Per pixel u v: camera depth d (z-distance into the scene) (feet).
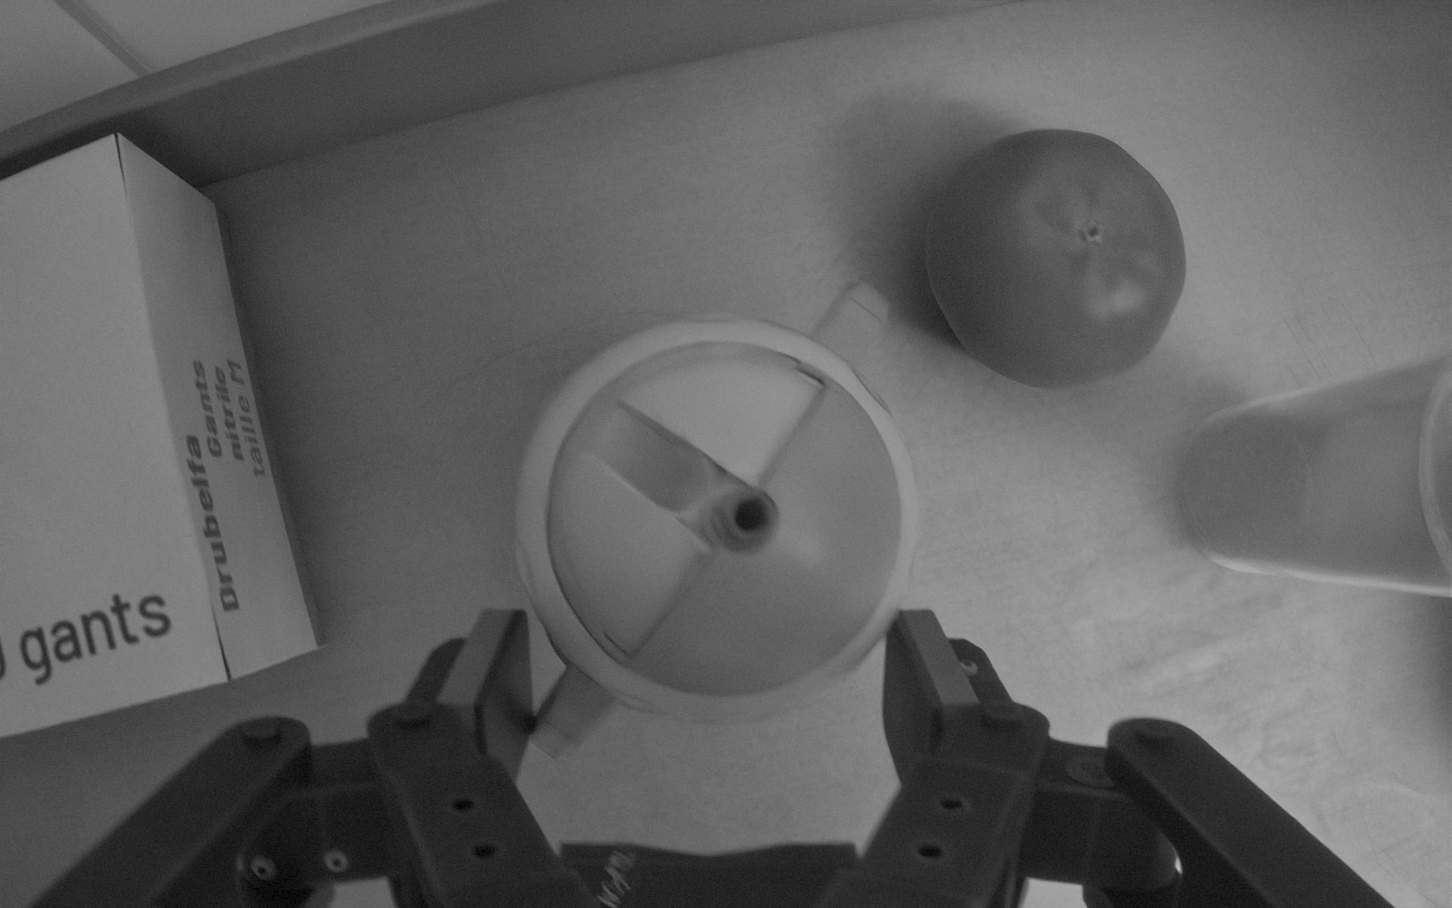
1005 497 0.952
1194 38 0.988
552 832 0.916
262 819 0.385
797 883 0.345
